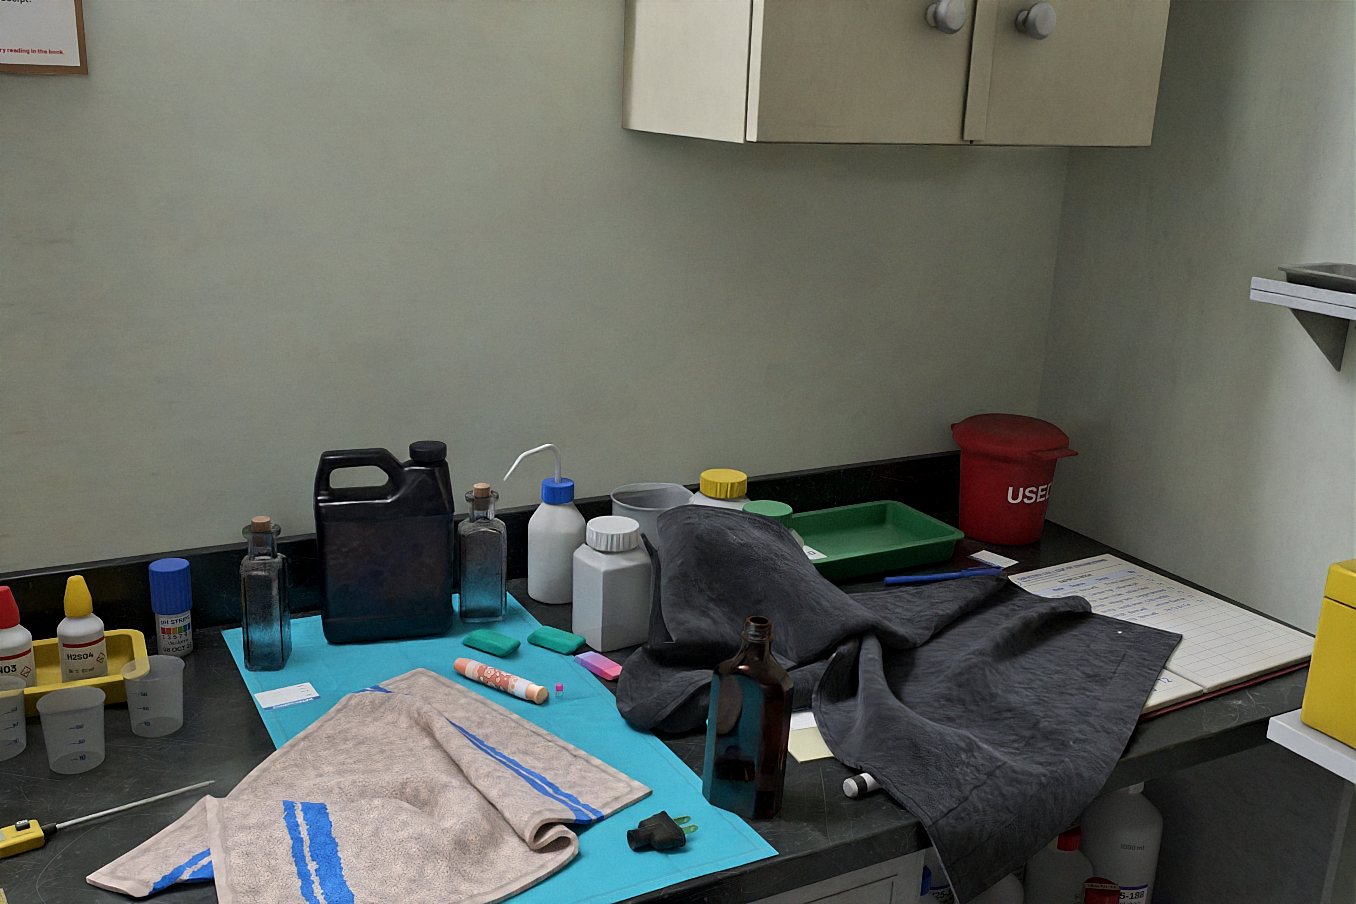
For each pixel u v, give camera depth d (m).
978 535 1.620
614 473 1.491
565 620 1.343
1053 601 1.383
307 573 1.327
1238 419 1.501
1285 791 1.415
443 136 1.293
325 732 1.091
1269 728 1.152
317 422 1.310
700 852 0.951
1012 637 1.257
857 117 1.198
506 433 1.413
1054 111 1.308
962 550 1.590
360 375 1.318
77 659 1.135
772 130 1.159
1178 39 1.520
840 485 1.631
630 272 1.432
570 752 1.075
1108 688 1.204
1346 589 1.088
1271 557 1.480
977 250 1.660
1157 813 1.513
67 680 1.142
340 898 0.876
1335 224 1.370
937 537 1.528
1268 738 1.203
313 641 1.270
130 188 1.170
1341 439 1.389
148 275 1.197
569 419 1.445
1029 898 1.488
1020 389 1.761
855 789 1.026
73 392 1.193
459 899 0.880
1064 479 1.754
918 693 1.202
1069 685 1.207
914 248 1.611
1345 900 1.441
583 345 1.429
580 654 1.247
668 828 0.953
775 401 1.572
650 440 1.503
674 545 1.252
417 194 1.296
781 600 1.206
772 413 1.575
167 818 0.968
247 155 1.210
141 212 1.180
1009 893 1.417
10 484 1.189
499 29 1.291
